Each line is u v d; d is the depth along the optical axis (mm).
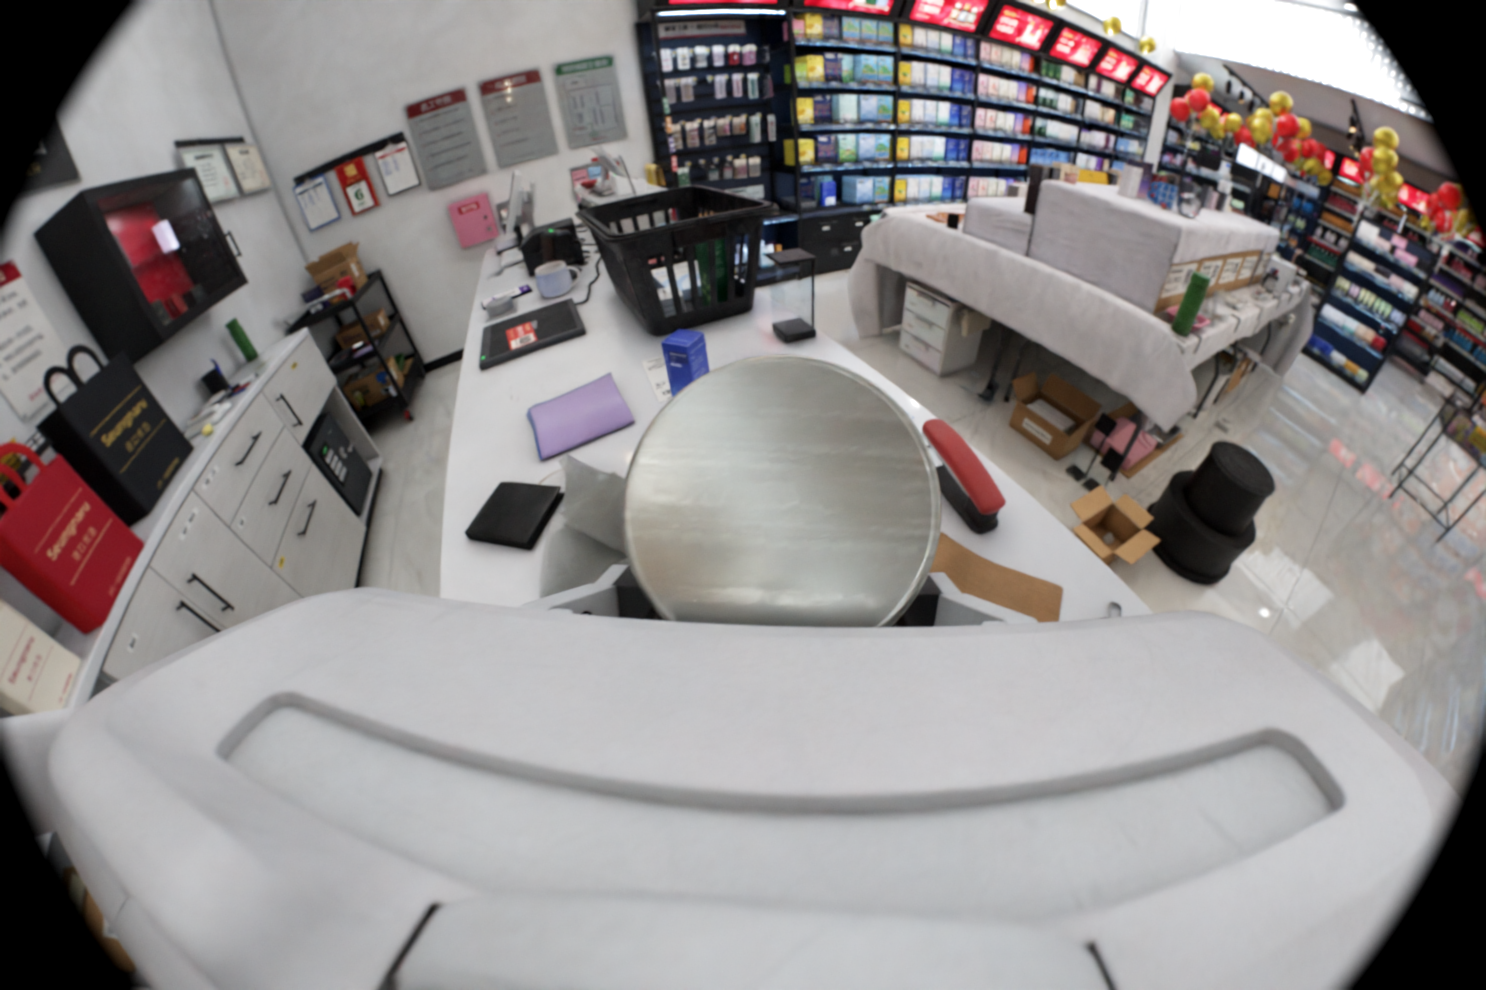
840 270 3542
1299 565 1205
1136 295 1195
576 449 634
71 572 376
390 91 1740
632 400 709
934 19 2250
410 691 52
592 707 54
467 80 1914
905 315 2339
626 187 1329
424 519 1866
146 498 675
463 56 1805
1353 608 996
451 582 481
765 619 100
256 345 1540
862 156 2915
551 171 2523
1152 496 1587
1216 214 1307
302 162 1721
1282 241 3383
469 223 2418
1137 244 1112
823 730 50
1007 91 2855
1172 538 1308
